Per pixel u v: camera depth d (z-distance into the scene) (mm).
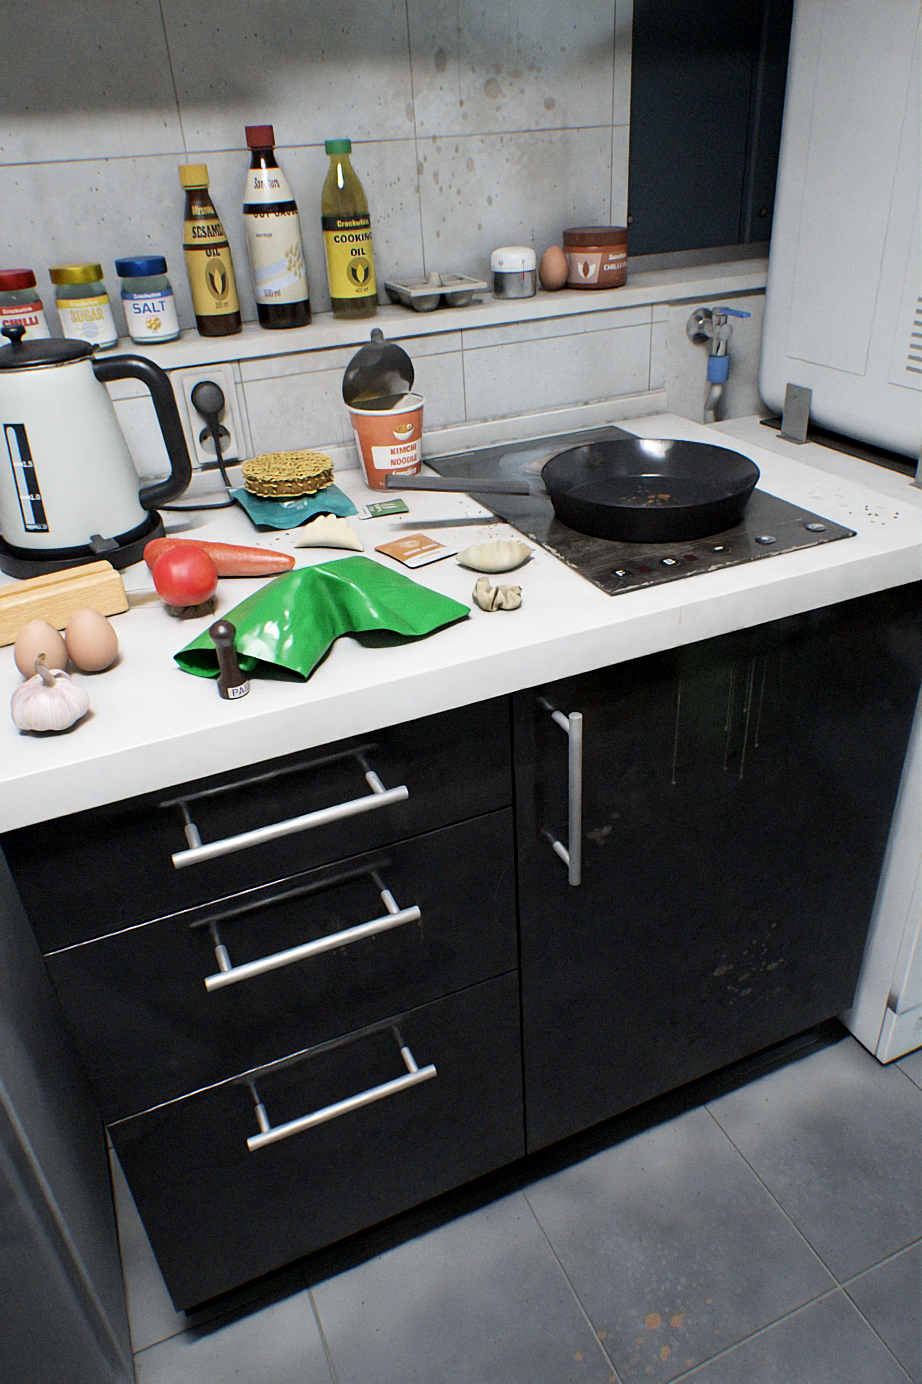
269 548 1075
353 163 1261
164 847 815
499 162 1336
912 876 1294
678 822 1070
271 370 1218
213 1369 1156
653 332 1415
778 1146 1366
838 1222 1270
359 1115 1071
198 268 1169
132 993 869
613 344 1397
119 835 792
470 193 1339
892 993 1390
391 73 1233
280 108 1200
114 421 1029
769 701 1043
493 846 971
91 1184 1172
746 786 1091
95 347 995
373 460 1195
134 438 1188
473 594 916
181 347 1165
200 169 1130
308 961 938
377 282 1341
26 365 945
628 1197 1313
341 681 810
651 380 1449
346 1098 1049
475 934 1017
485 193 1347
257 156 1152
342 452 1293
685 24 1362
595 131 1371
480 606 909
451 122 1288
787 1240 1253
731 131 1460
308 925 918
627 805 1025
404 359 1195
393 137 1267
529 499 1154
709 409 1487
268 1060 976
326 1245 1259
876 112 1125
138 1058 905
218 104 1171
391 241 1324
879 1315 1170
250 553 991
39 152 1121
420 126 1274
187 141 1175
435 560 1023
